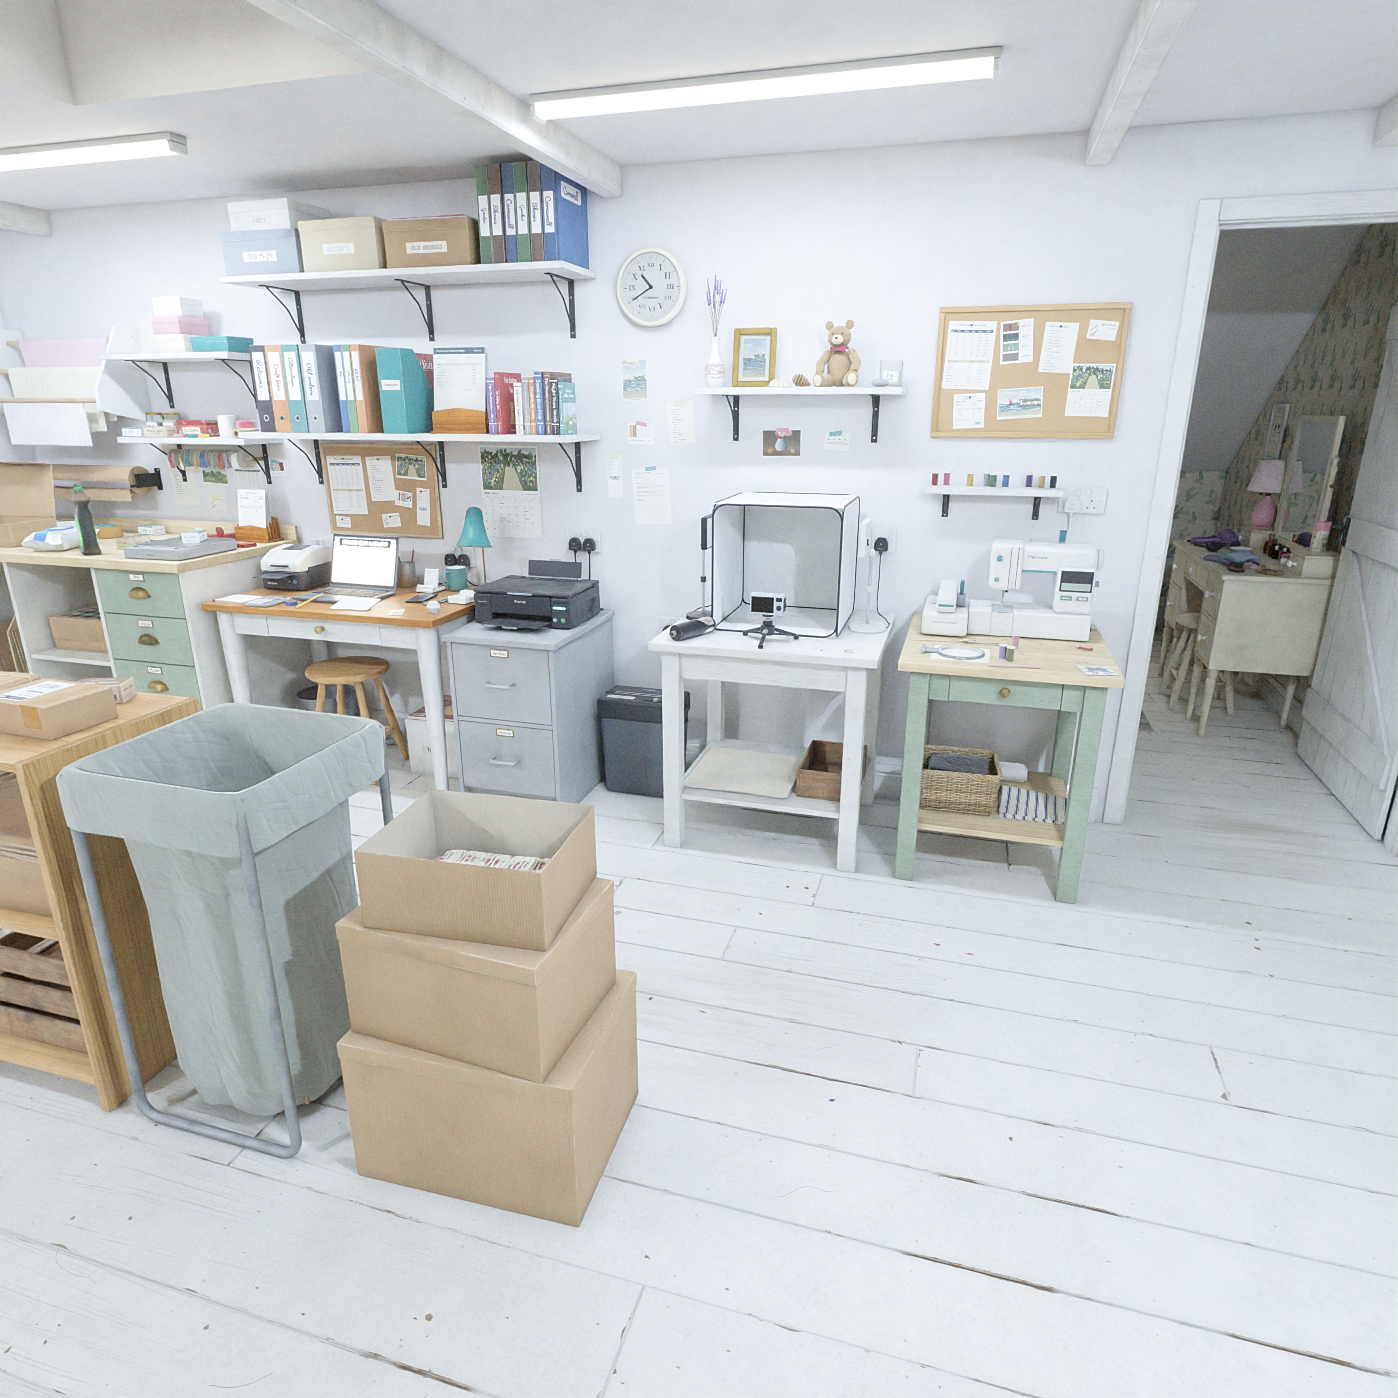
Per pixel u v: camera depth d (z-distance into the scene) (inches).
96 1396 54.57
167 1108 76.86
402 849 68.28
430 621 123.68
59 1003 77.04
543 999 60.98
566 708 127.78
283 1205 67.55
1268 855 120.03
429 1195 68.43
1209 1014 88.76
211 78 91.70
